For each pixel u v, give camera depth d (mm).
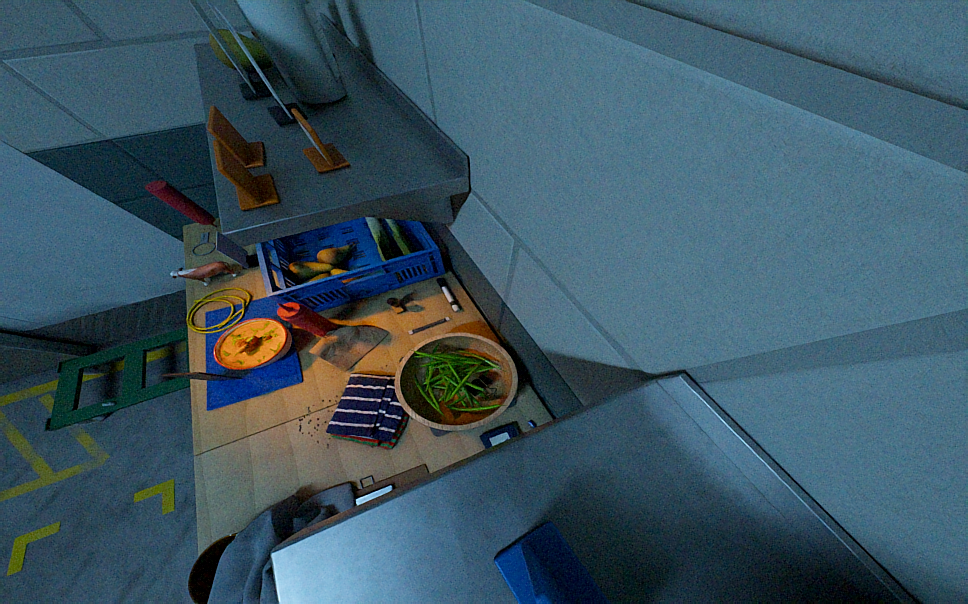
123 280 1314
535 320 430
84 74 728
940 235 80
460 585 159
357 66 553
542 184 237
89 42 688
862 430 121
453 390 622
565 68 161
